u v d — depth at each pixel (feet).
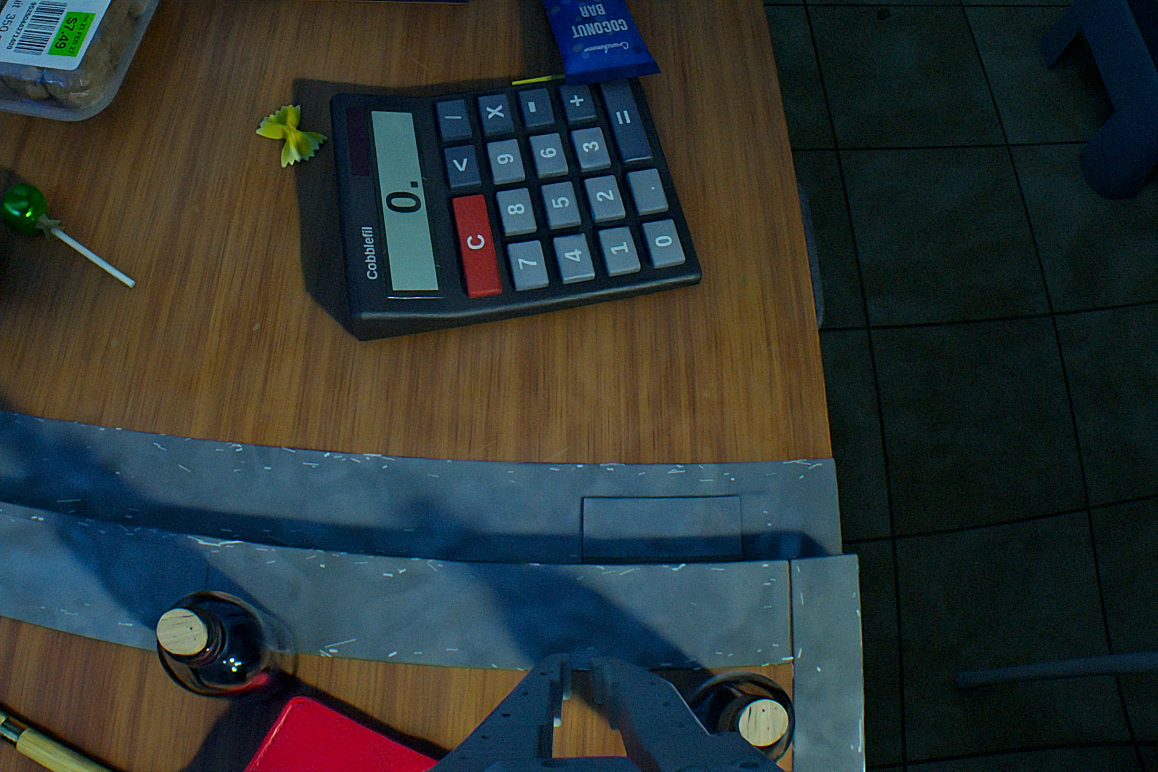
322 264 1.588
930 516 3.476
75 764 0.973
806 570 1.112
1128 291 3.974
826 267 4.346
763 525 1.226
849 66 5.114
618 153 1.631
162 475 1.359
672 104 1.738
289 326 1.517
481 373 1.437
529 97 1.704
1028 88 4.868
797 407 1.340
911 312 4.127
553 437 1.358
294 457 1.368
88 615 1.150
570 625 1.108
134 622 1.143
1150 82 3.977
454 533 1.272
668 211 1.549
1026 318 4.000
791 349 1.404
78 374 1.481
